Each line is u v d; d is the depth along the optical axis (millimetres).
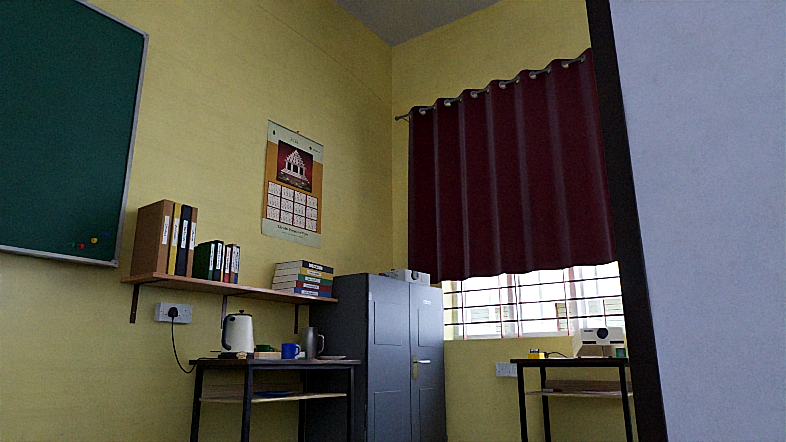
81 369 2197
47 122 2223
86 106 2370
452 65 4268
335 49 4019
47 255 2080
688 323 1005
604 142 1158
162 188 2637
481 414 3499
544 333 3519
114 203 2406
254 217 3099
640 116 1141
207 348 2703
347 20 4213
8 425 1958
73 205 2257
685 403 980
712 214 1020
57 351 2133
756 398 920
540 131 3595
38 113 2200
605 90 1181
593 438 3070
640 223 1094
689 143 1071
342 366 2870
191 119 2844
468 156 3832
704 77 1081
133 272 2399
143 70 2625
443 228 3828
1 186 2047
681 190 1062
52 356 2116
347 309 3163
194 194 2786
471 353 3635
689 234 1036
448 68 4286
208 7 3063
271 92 3379
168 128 2719
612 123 1156
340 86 3997
